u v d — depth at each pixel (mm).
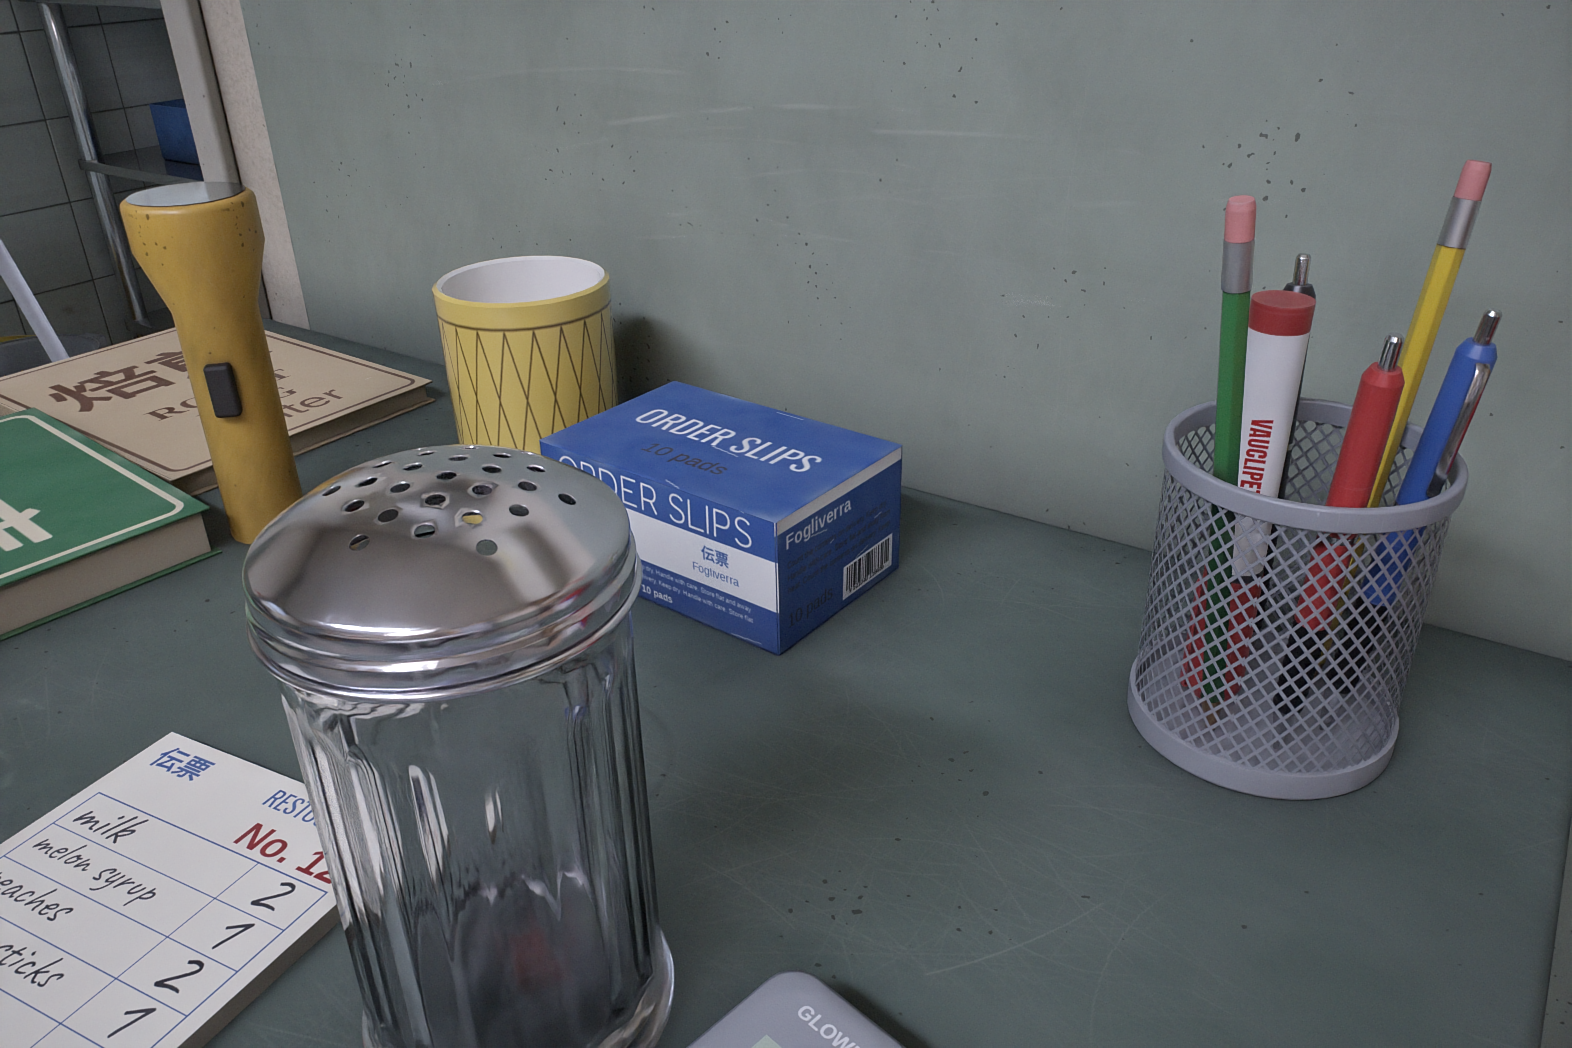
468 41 603
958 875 333
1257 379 342
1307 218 416
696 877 335
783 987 276
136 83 2355
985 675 418
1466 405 313
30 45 2185
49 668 432
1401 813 352
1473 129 378
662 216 578
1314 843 342
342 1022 294
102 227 2318
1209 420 379
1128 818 352
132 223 444
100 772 380
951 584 473
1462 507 426
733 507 415
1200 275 445
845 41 487
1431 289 340
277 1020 294
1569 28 355
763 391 586
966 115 471
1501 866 332
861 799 362
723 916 322
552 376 518
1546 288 384
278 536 221
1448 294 341
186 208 441
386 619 202
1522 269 386
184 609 467
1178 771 371
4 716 407
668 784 370
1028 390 504
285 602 208
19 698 416
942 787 366
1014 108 459
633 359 627
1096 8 427
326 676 206
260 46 695
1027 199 471
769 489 426
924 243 504
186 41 715
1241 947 309
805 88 506
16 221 2238
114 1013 290
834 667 424
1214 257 439
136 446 578
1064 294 478
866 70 487
